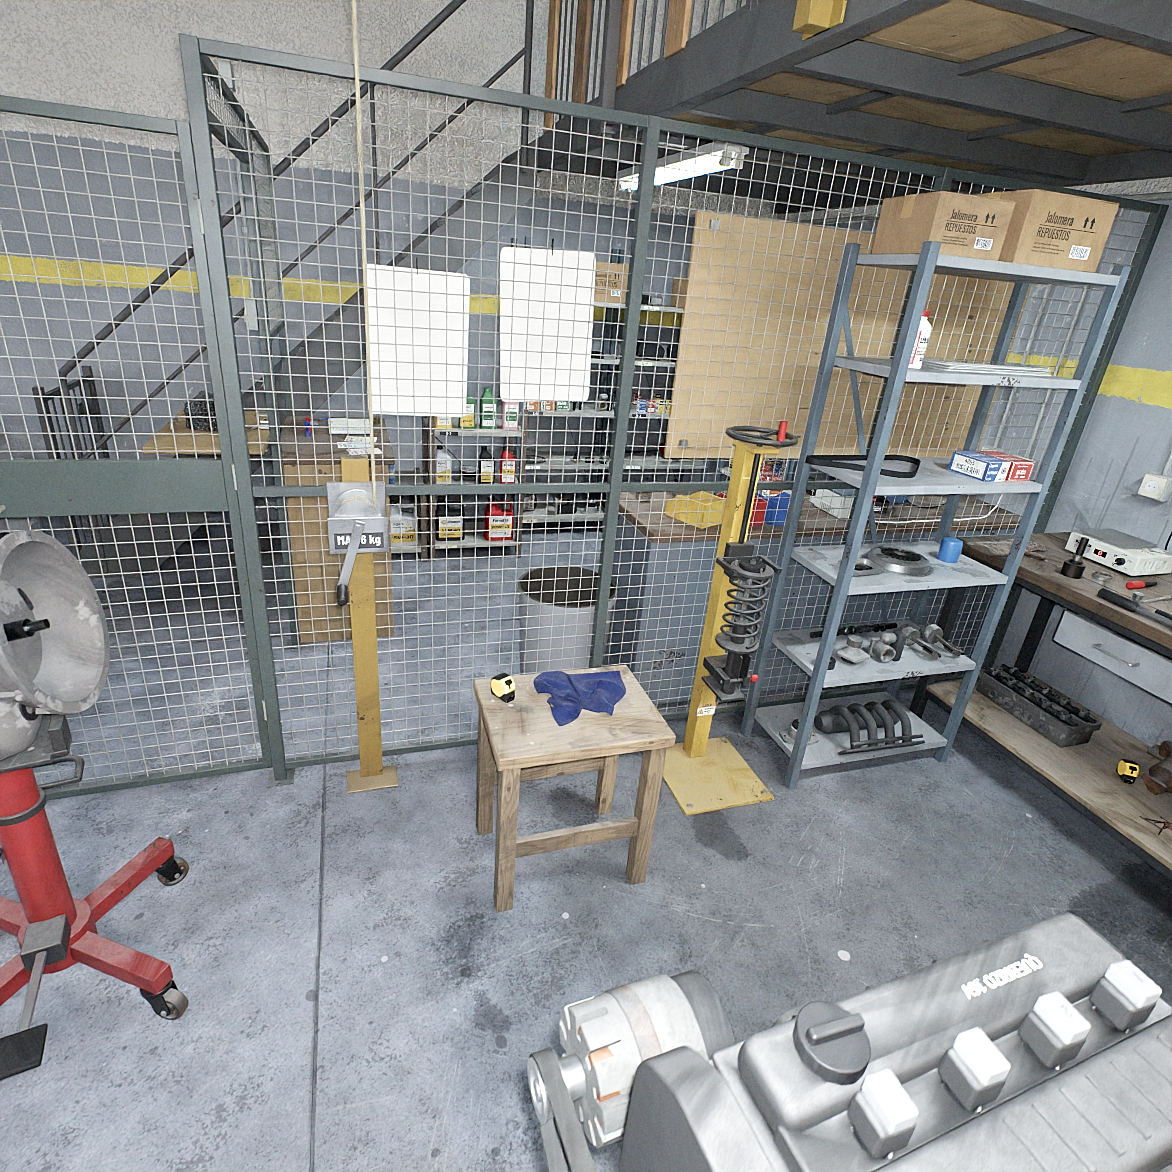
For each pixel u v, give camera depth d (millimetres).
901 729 2917
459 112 3448
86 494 1949
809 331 2449
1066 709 2852
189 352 4258
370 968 1865
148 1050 1630
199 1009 1728
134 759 2536
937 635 2817
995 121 2474
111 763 2315
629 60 2537
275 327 3145
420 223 4352
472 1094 1601
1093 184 2914
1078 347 3010
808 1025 520
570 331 2167
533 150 3631
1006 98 2008
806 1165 464
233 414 1950
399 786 2520
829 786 2720
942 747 2901
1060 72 1928
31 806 1541
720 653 2605
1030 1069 535
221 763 2468
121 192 3840
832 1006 535
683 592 2785
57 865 1637
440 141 4202
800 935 2074
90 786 2313
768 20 1680
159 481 1999
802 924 2111
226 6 3656
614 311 4905
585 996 1842
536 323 2125
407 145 4159
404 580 4153
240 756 2598
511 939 1981
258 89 3837
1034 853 2473
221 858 2159
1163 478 2680
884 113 2499
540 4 4071
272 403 2878
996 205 1955
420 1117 1549
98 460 1931
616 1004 757
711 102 2329
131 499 1993
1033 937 631
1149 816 2395
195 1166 1433
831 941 2063
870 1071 510
